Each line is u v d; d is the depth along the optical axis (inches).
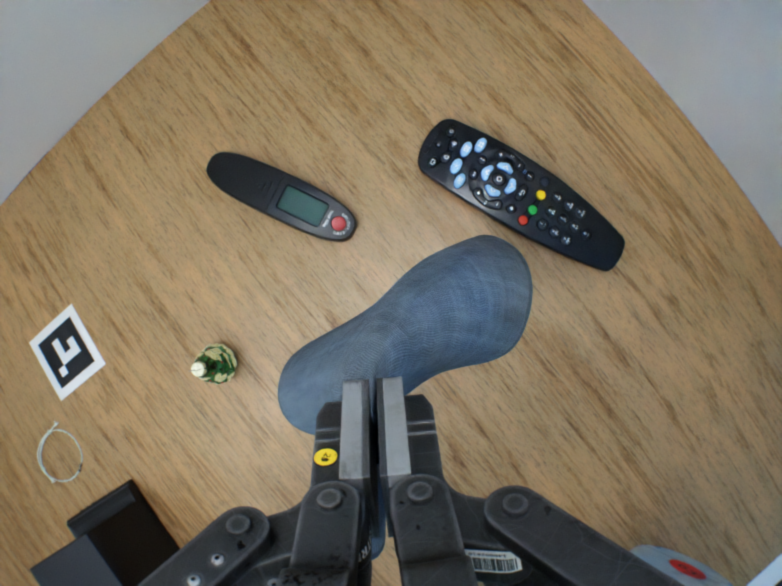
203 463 20.32
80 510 20.73
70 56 17.69
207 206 20.52
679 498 18.85
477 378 19.59
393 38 20.11
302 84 20.34
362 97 20.15
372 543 6.47
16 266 21.20
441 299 7.89
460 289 8.41
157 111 20.80
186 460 20.37
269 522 4.43
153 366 20.56
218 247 20.45
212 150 20.56
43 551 20.87
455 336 7.99
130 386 20.62
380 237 19.98
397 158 19.99
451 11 19.96
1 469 21.11
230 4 20.68
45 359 20.96
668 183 19.18
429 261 9.61
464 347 8.49
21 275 21.17
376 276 19.96
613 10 18.31
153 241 20.67
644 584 3.31
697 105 18.00
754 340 18.75
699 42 15.41
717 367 18.86
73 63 18.12
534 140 19.62
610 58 19.44
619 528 19.01
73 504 20.76
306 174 20.24
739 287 18.86
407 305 7.47
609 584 3.37
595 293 19.33
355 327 8.50
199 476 20.32
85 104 20.62
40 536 20.89
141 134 20.83
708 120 18.01
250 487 20.15
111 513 19.79
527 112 19.66
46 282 21.04
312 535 4.06
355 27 20.24
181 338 20.49
